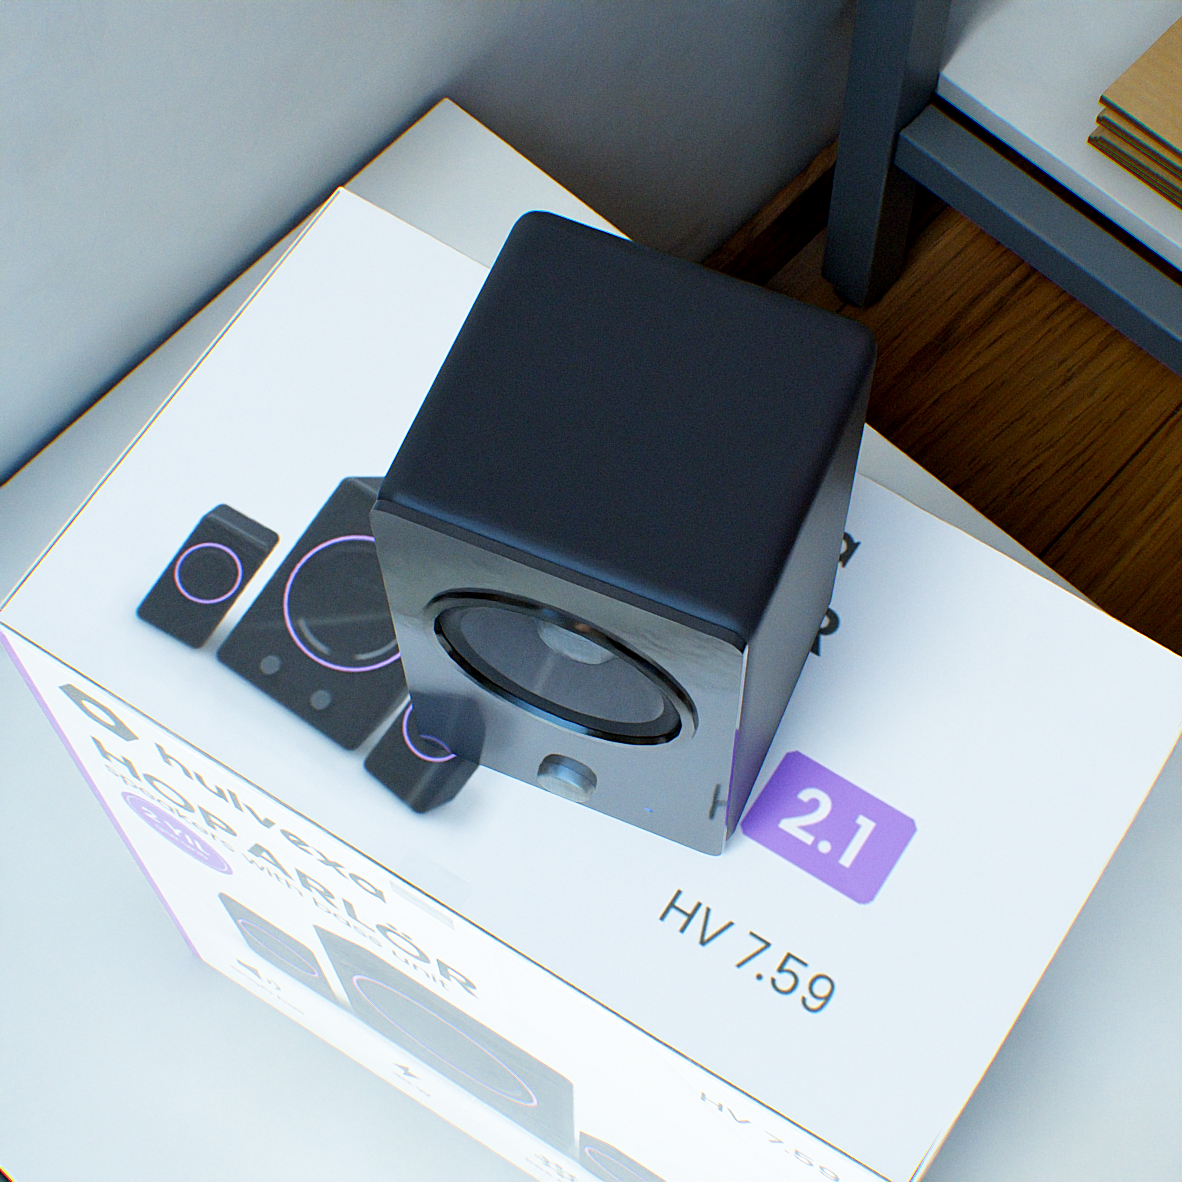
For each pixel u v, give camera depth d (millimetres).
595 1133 679
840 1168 536
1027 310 1446
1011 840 558
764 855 557
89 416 948
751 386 460
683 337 464
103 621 584
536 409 458
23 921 864
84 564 590
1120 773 565
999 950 548
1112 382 1425
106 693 576
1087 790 563
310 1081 839
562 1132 711
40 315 887
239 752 569
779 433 456
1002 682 574
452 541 450
